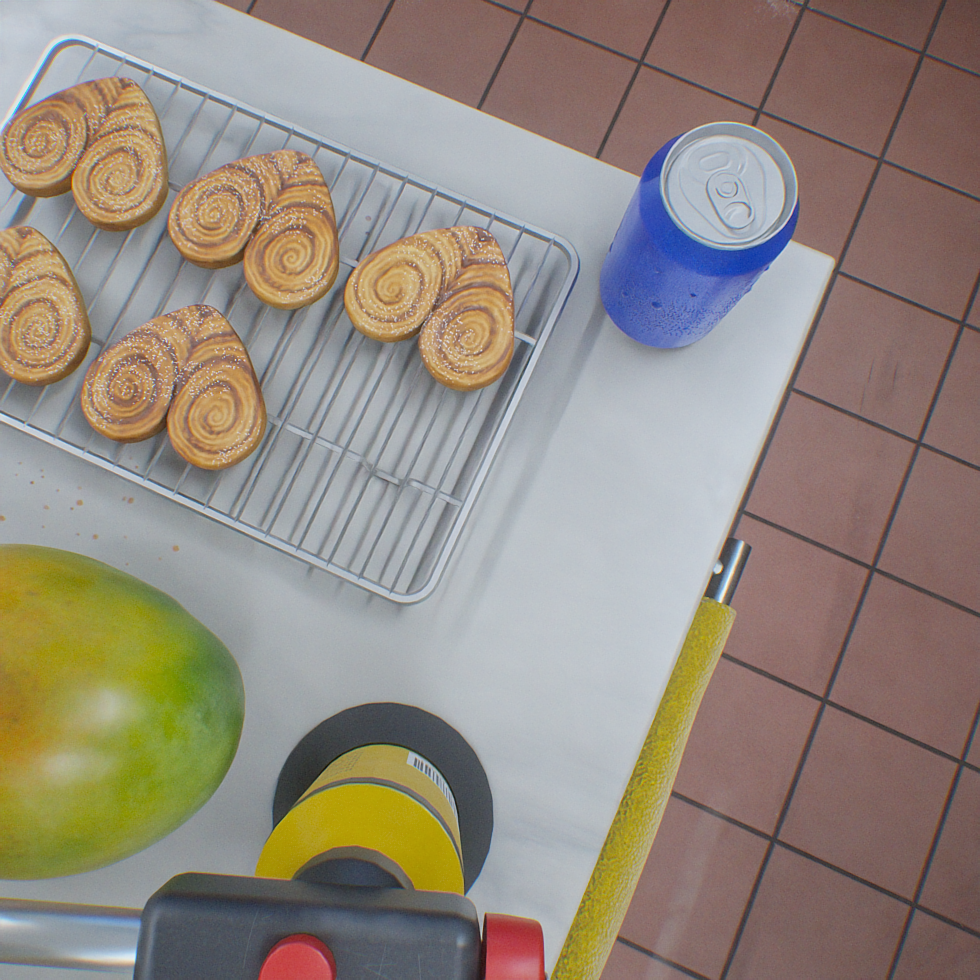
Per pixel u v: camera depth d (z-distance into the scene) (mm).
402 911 242
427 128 520
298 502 481
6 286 464
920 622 1361
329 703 462
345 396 491
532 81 1517
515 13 1542
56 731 352
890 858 1301
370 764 364
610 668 466
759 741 1329
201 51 528
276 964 229
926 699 1341
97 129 480
